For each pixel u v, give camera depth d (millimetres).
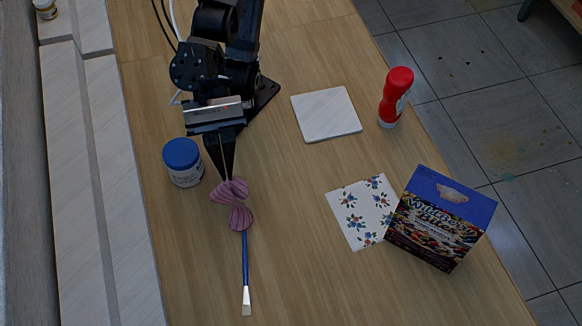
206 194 1017
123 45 1238
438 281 929
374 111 1143
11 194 755
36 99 1018
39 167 921
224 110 750
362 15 2435
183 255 945
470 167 1973
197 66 743
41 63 1065
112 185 983
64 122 983
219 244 959
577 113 2133
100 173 997
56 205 884
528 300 1690
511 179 1946
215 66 776
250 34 985
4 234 632
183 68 737
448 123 2088
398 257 952
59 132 970
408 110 1146
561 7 2169
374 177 1047
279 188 1028
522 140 2050
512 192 1916
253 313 889
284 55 1231
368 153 1080
